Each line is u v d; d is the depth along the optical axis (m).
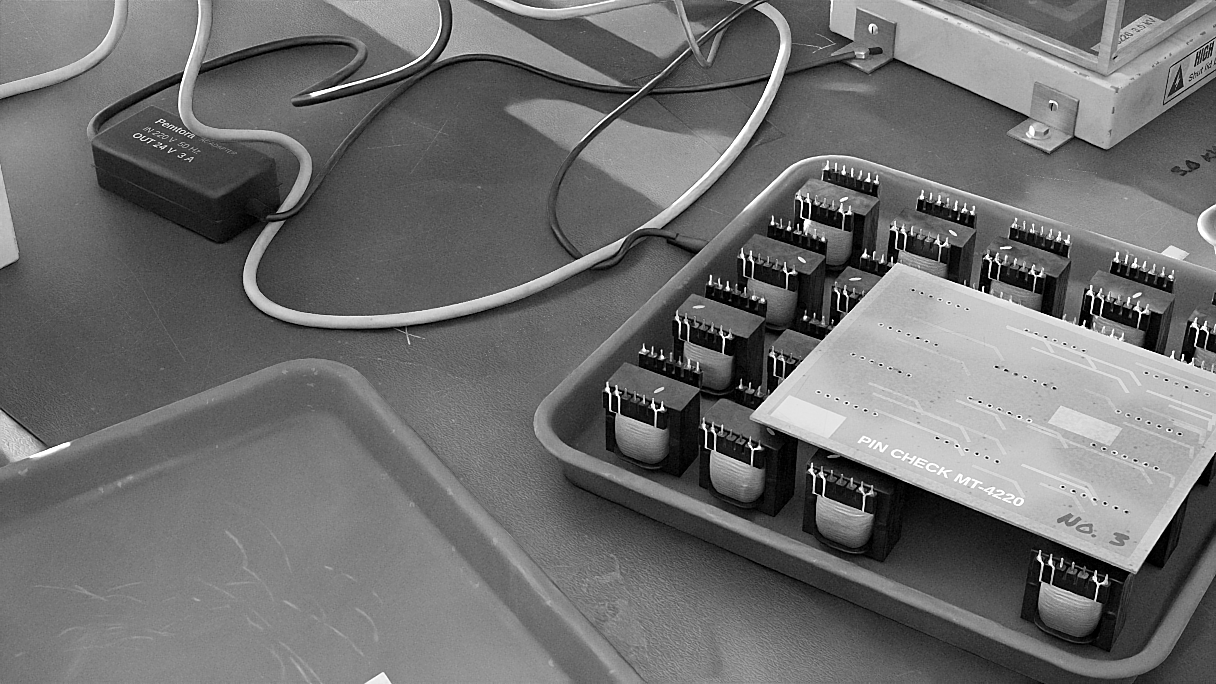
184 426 1.000
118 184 1.193
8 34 1.363
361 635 0.911
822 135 1.258
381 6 1.394
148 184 1.174
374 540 0.961
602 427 1.026
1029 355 0.987
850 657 0.904
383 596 0.931
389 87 1.306
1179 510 0.930
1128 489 0.908
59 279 1.137
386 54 1.340
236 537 0.963
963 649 0.905
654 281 1.134
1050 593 0.889
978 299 1.024
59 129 1.265
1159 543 0.936
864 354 0.988
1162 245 1.161
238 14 1.385
